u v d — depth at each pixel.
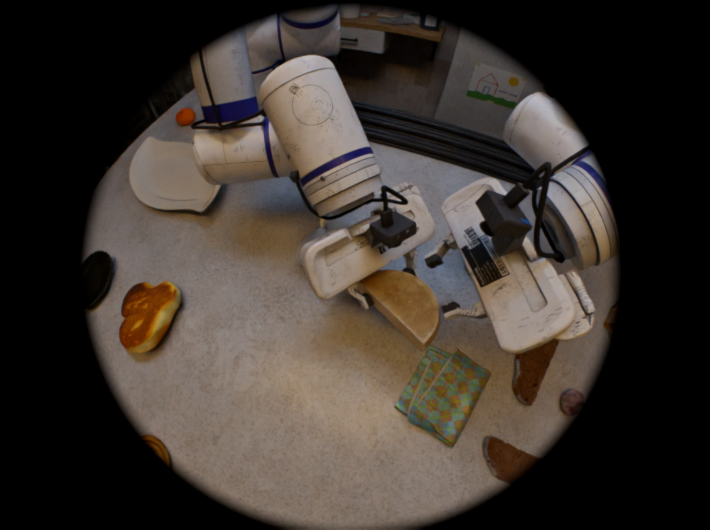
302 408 0.398
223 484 0.335
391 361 0.437
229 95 0.289
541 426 0.383
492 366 0.435
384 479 0.352
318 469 0.357
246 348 0.439
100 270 0.483
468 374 0.420
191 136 0.714
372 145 0.698
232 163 0.347
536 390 0.400
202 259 0.518
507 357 0.442
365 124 0.727
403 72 1.430
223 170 0.354
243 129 0.327
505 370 0.431
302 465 0.358
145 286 0.443
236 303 0.477
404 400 0.403
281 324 0.461
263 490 0.337
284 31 0.531
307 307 0.477
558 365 0.433
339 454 0.368
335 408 0.400
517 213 0.178
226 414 0.387
